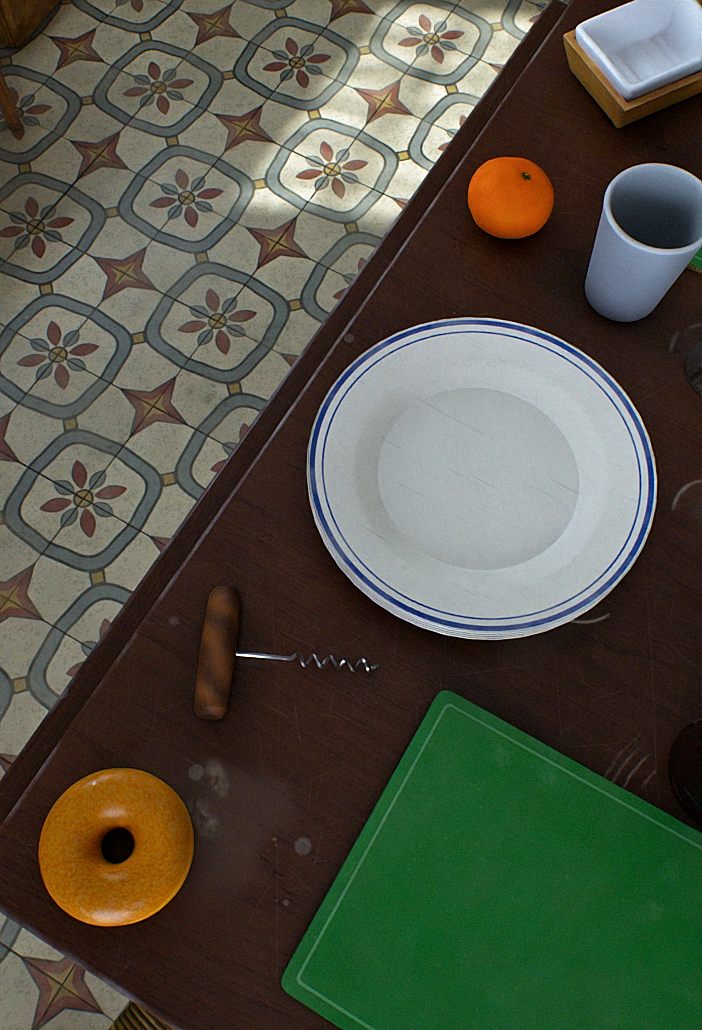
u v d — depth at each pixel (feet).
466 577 2.106
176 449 5.076
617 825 1.969
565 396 2.264
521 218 2.430
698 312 2.471
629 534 2.116
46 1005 4.076
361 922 1.891
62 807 1.859
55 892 1.808
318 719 2.060
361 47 6.184
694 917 1.905
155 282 5.472
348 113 5.973
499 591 2.075
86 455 5.053
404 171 5.807
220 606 2.074
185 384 5.225
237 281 5.485
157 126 5.906
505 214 2.425
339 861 1.952
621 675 2.108
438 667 2.108
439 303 2.467
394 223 2.686
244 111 5.964
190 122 5.923
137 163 5.795
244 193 5.724
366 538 2.112
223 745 2.036
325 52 6.162
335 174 5.789
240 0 6.324
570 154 2.661
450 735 2.032
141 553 4.853
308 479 2.141
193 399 5.191
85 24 6.218
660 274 2.228
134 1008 2.793
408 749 2.020
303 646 2.120
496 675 2.103
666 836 1.962
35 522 4.906
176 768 2.016
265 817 1.982
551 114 2.715
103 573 4.809
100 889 1.800
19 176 5.742
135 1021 2.772
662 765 2.036
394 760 2.030
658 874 1.934
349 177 5.786
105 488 4.984
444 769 2.005
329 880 1.938
